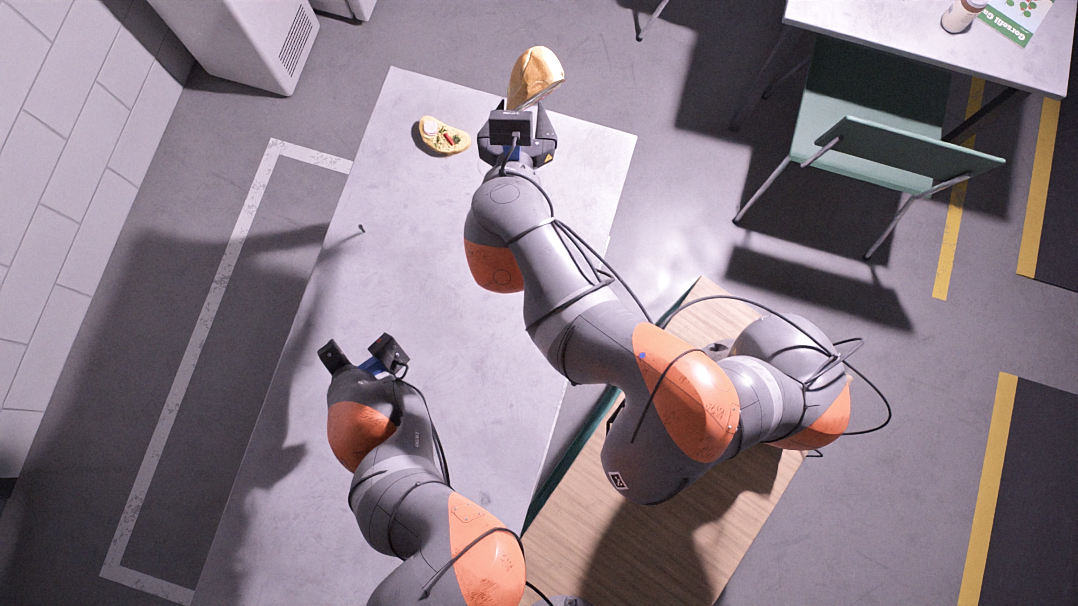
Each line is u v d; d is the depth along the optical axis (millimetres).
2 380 2099
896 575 2286
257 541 1457
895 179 2076
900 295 2465
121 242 2442
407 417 1124
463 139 1613
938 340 2438
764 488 1574
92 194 2254
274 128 2534
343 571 1449
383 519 971
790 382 1101
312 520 1467
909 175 2080
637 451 896
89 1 2002
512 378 1532
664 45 2628
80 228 2246
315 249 2452
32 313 2144
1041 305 2470
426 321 1552
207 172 2497
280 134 2530
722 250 2482
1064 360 2434
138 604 2219
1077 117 2601
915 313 2454
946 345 2435
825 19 1837
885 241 2502
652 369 892
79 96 2075
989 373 2419
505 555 871
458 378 1530
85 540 2252
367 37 2609
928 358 2425
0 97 1806
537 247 1004
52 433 2314
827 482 2338
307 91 2563
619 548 1543
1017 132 2594
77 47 2011
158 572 2239
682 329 1638
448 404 1519
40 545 2246
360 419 1143
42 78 1921
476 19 2632
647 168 2534
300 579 1444
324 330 1543
